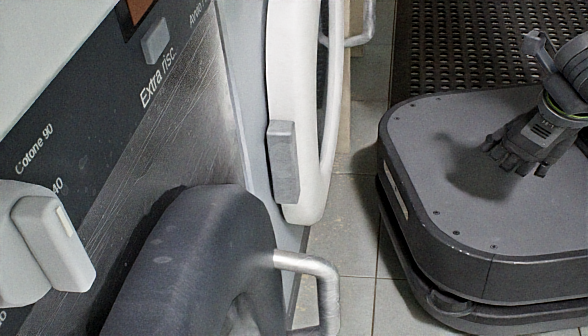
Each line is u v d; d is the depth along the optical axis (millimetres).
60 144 250
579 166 972
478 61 1667
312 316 1065
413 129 1067
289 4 633
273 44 636
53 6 103
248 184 639
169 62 366
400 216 1011
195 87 437
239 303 513
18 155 222
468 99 1128
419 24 1846
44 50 101
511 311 930
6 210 185
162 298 311
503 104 1111
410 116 1097
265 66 669
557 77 668
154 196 373
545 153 747
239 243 386
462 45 1738
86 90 269
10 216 186
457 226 885
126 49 306
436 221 895
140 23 318
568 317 939
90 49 270
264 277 482
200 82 448
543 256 836
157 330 296
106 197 309
